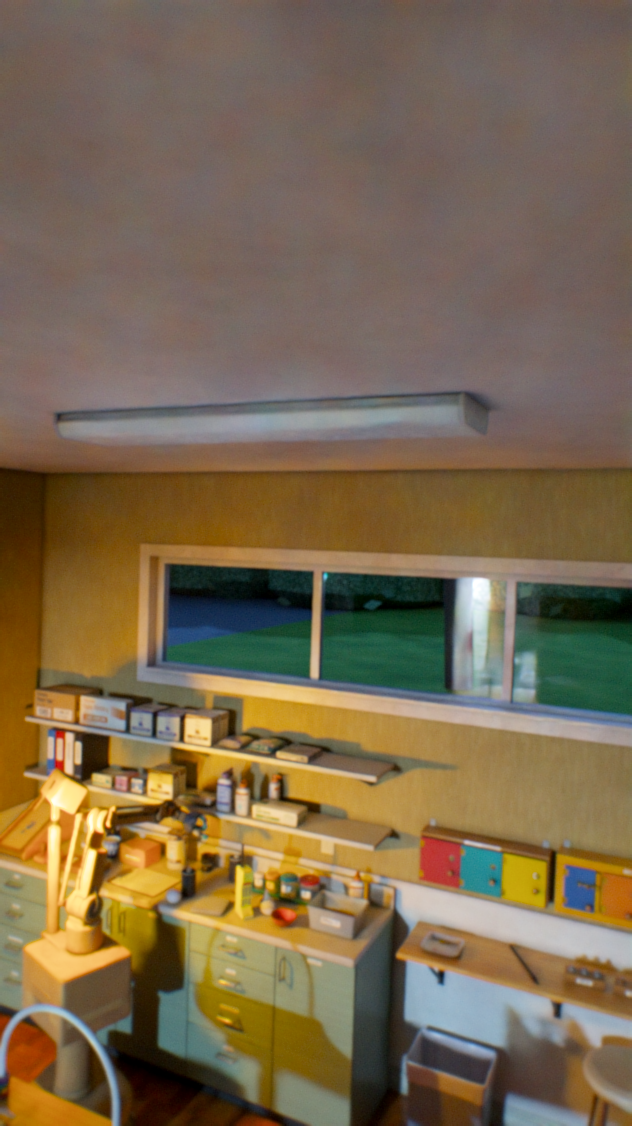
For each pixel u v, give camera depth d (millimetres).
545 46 537
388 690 3883
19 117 653
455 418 1798
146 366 1613
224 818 3902
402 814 3781
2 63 577
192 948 3679
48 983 3208
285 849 4061
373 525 3815
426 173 729
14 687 4581
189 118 646
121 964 3316
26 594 4632
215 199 800
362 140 672
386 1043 3771
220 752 3904
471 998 3646
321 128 655
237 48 551
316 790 3977
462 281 1026
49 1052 4000
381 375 1626
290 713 4032
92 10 515
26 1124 2506
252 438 2192
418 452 2997
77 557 4622
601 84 579
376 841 3622
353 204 801
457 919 3667
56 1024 3158
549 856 3391
